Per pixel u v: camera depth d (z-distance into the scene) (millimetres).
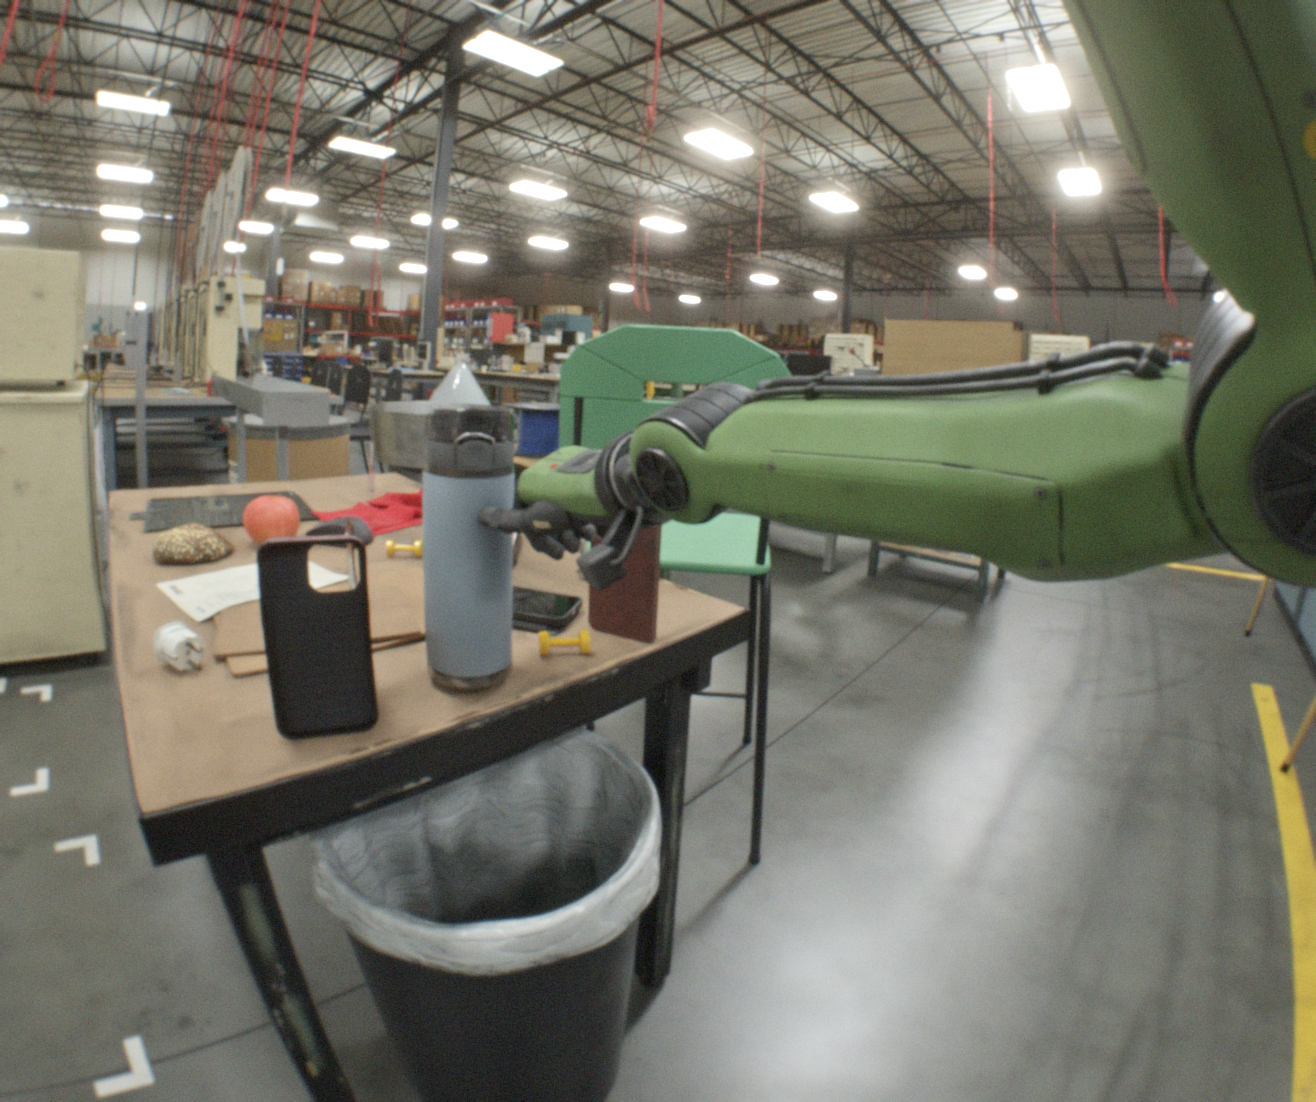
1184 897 823
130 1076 374
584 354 1055
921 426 234
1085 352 208
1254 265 122
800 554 3365
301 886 865
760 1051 648
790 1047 653
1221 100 114
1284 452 125
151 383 3084
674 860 770
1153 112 135
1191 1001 581
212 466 4358
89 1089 318
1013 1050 591
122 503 901
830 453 258
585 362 1057
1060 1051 568
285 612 399
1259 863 845
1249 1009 517
